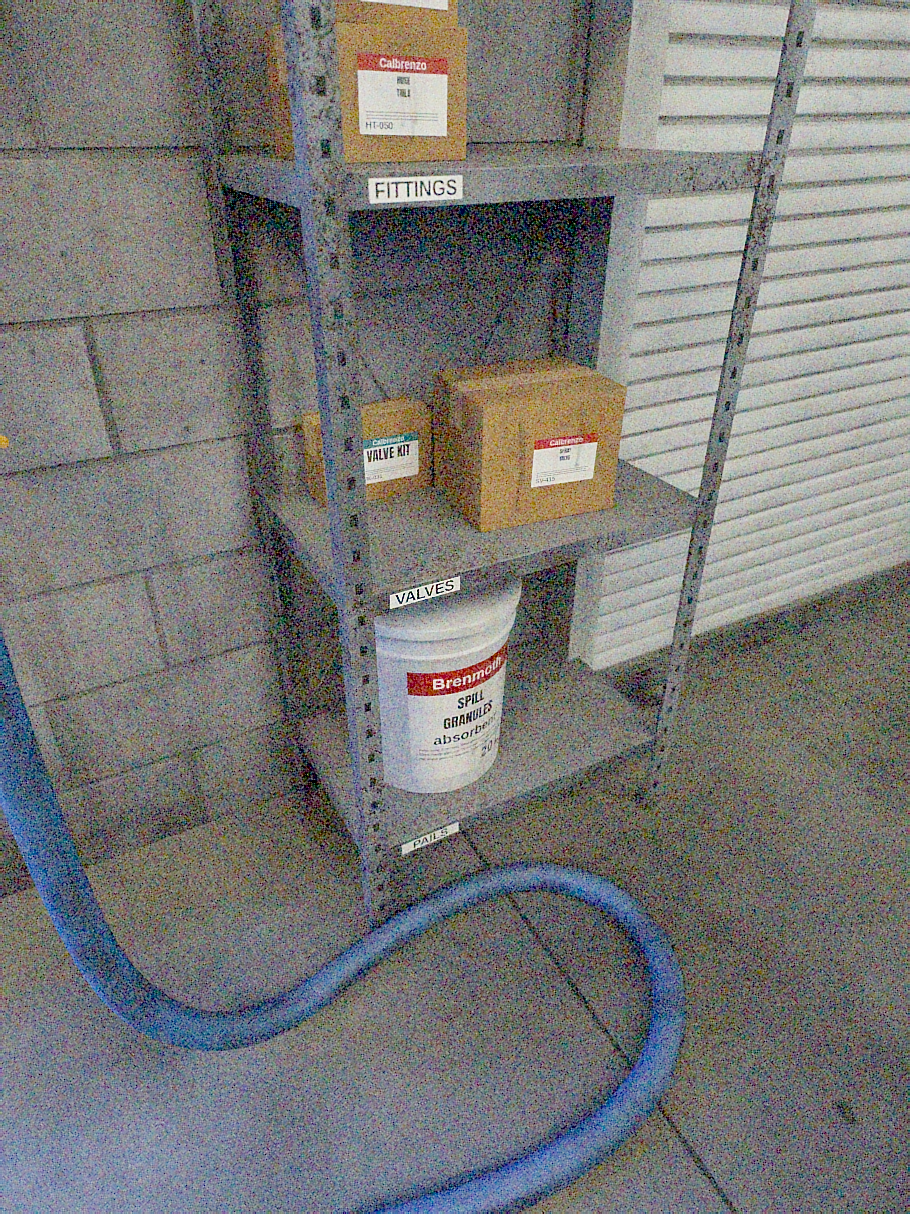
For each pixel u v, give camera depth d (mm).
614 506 1308
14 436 1129
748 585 2079
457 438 1231
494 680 1359
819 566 2182
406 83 912
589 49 1257
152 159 1055
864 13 1414
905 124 1577
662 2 1182
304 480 1377
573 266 1423
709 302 1546
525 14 1194
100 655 1348
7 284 1042
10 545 1195
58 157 1009
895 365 1920
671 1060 1193
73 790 1452
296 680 1561
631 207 1318
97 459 1200
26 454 1147
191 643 1421
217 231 1134
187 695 1470
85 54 973
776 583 2117
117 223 1069
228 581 1398
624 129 1247
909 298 1826
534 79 1245
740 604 2105
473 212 1298
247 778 1633
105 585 1296
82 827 1496
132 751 1470
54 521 1209
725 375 1182
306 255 844
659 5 1182
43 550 1222
